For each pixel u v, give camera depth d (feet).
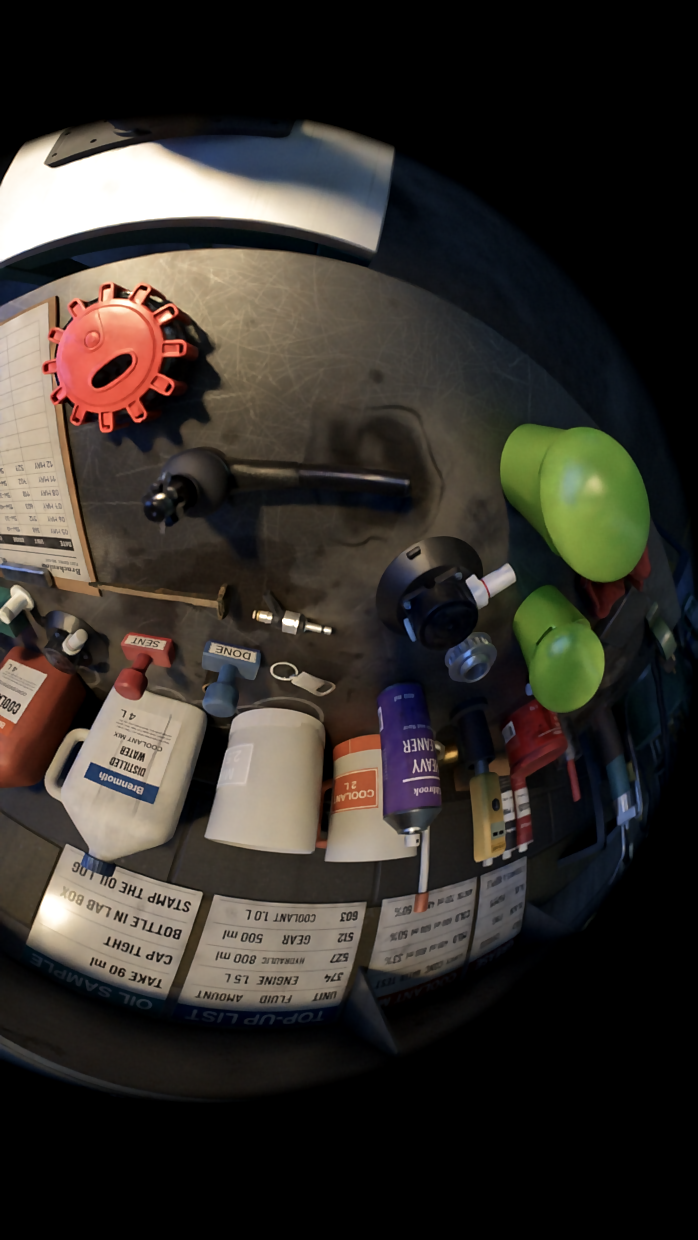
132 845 0.888
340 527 0.644
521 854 0.676
